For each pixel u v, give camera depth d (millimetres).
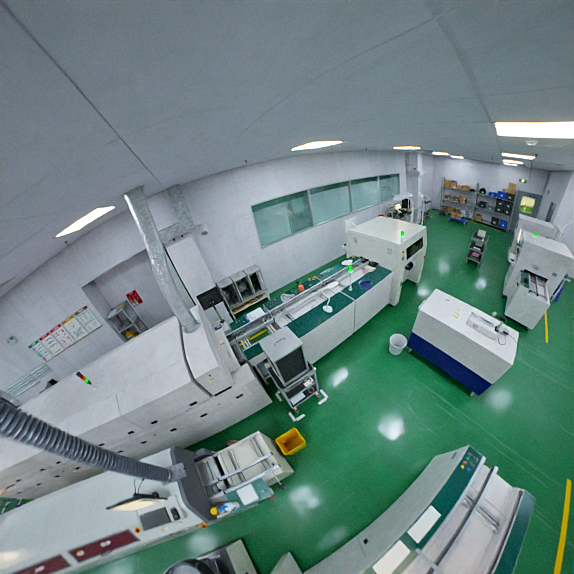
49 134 148
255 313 3110
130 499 526
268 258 4601
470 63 168
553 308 1901
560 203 1925
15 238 384
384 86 414
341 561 587
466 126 728
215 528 1082
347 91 488
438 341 2099
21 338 1659
